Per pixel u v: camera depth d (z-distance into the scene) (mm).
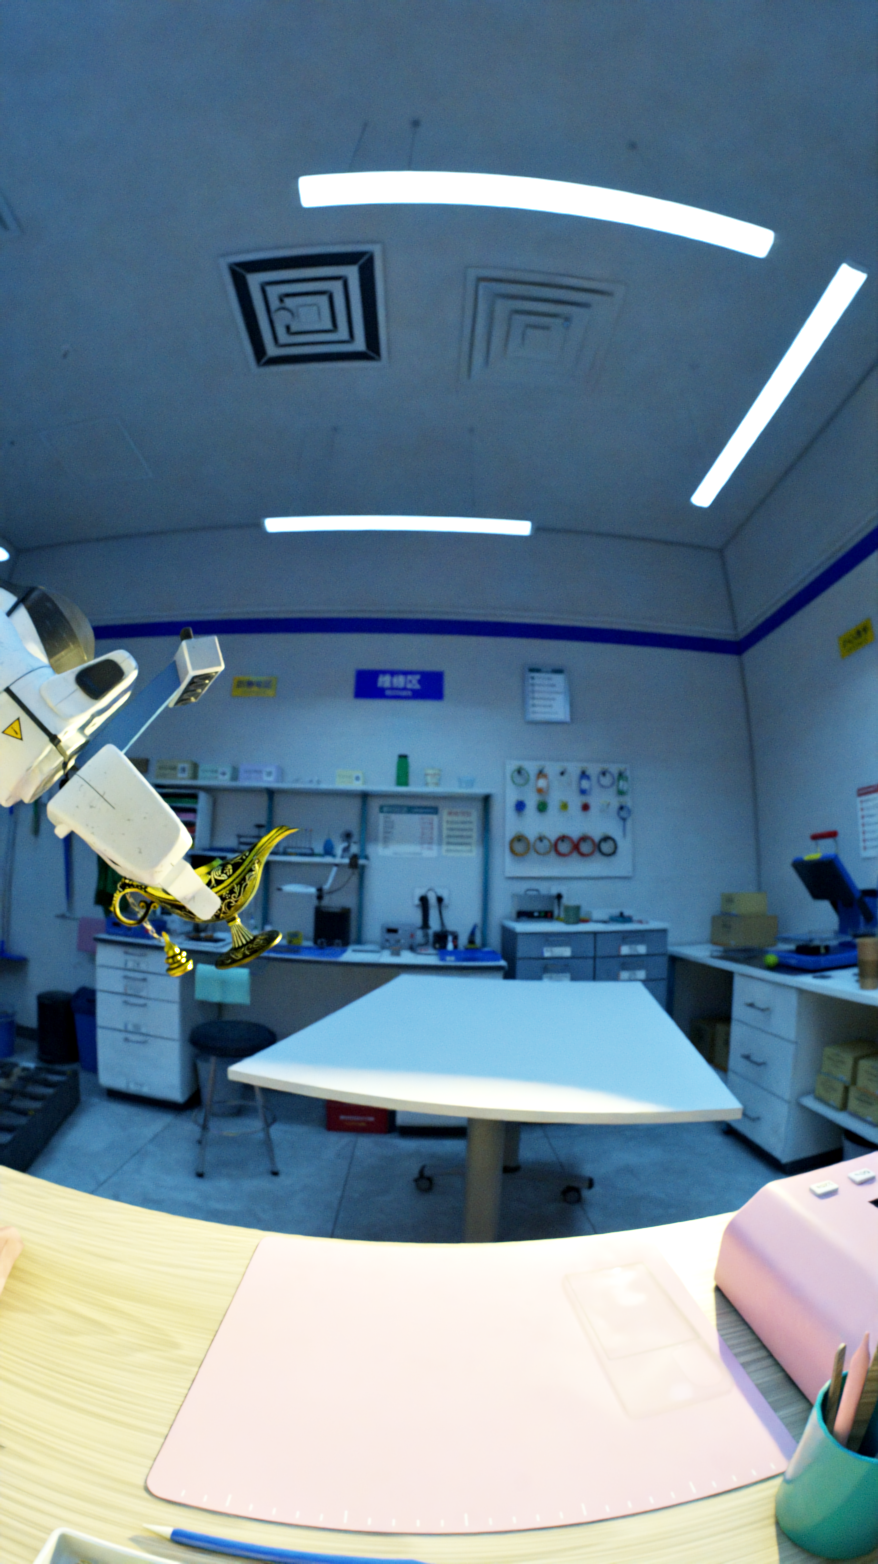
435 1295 336
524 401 2186
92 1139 1656
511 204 892
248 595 3084
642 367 1903
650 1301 306
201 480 2719
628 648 3039
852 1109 1268
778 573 2578
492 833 2837
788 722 2564
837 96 614
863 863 1952
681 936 2737
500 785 2884
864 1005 1559
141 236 1267
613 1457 163
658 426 2237
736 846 2828
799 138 790
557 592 3099
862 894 1824
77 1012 2352
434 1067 988
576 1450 172
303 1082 870
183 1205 1361
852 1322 176
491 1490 149
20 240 1138
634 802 2872
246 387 2090
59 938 2697
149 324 1668
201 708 2952
